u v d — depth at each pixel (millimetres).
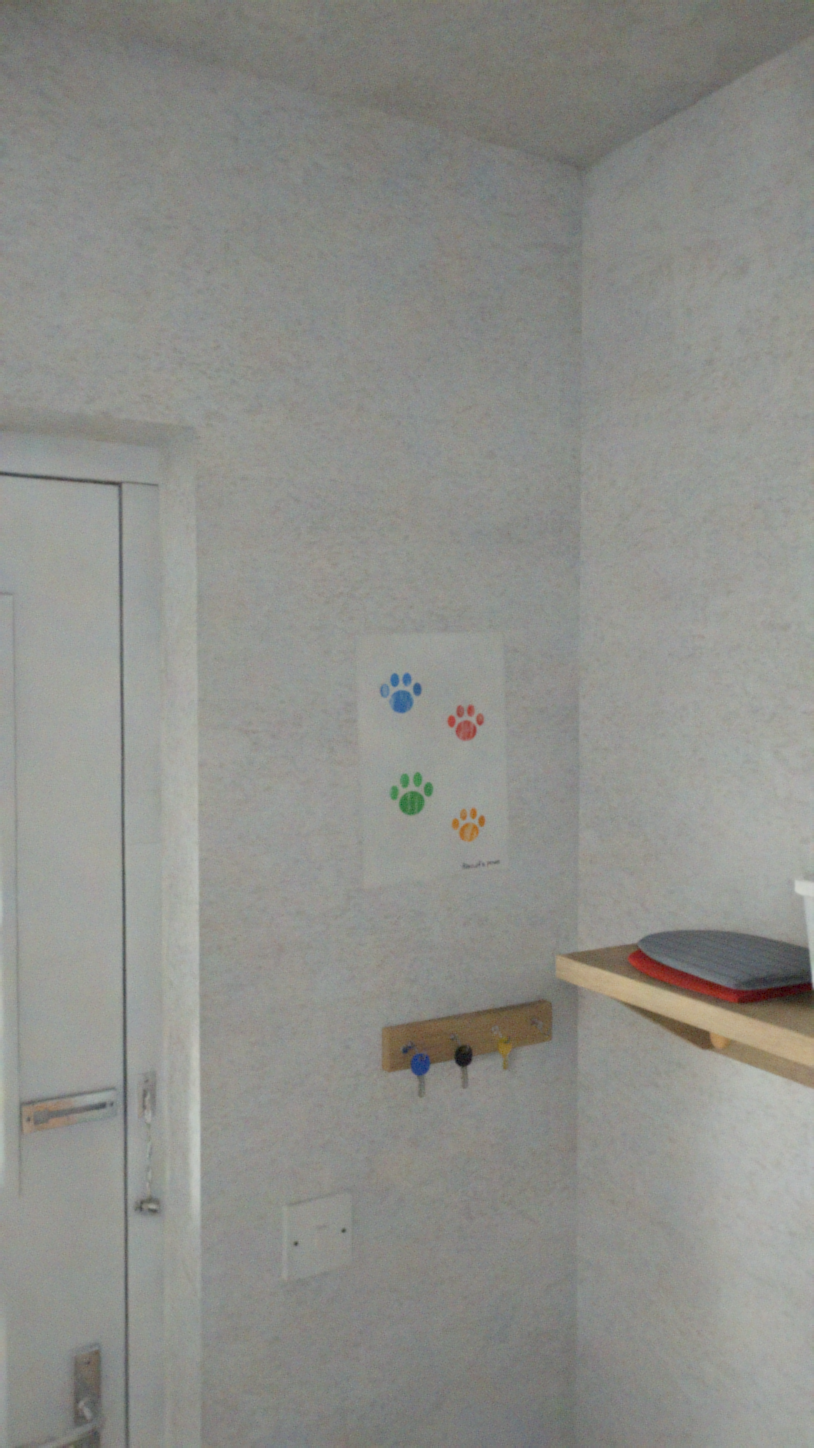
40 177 1164
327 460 1334
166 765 1348
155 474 1335
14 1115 1272
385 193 1361
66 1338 1315
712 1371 1350
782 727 1245
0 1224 1275
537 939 1507
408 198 1377
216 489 1267
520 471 1471
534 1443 1529
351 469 1350
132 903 1337
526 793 1491
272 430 1298
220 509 1270
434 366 1402
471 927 1454
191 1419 1317
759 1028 1005
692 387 1347
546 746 1505
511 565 1468
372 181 1352
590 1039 1524
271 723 1308
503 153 1443
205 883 1275
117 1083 1336
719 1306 1339
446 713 1425
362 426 1355
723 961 1093
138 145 1213
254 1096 1312
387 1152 1403
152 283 1225
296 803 1327
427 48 1220
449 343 1412
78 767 1302
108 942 1325
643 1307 1447
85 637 1301
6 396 1154
